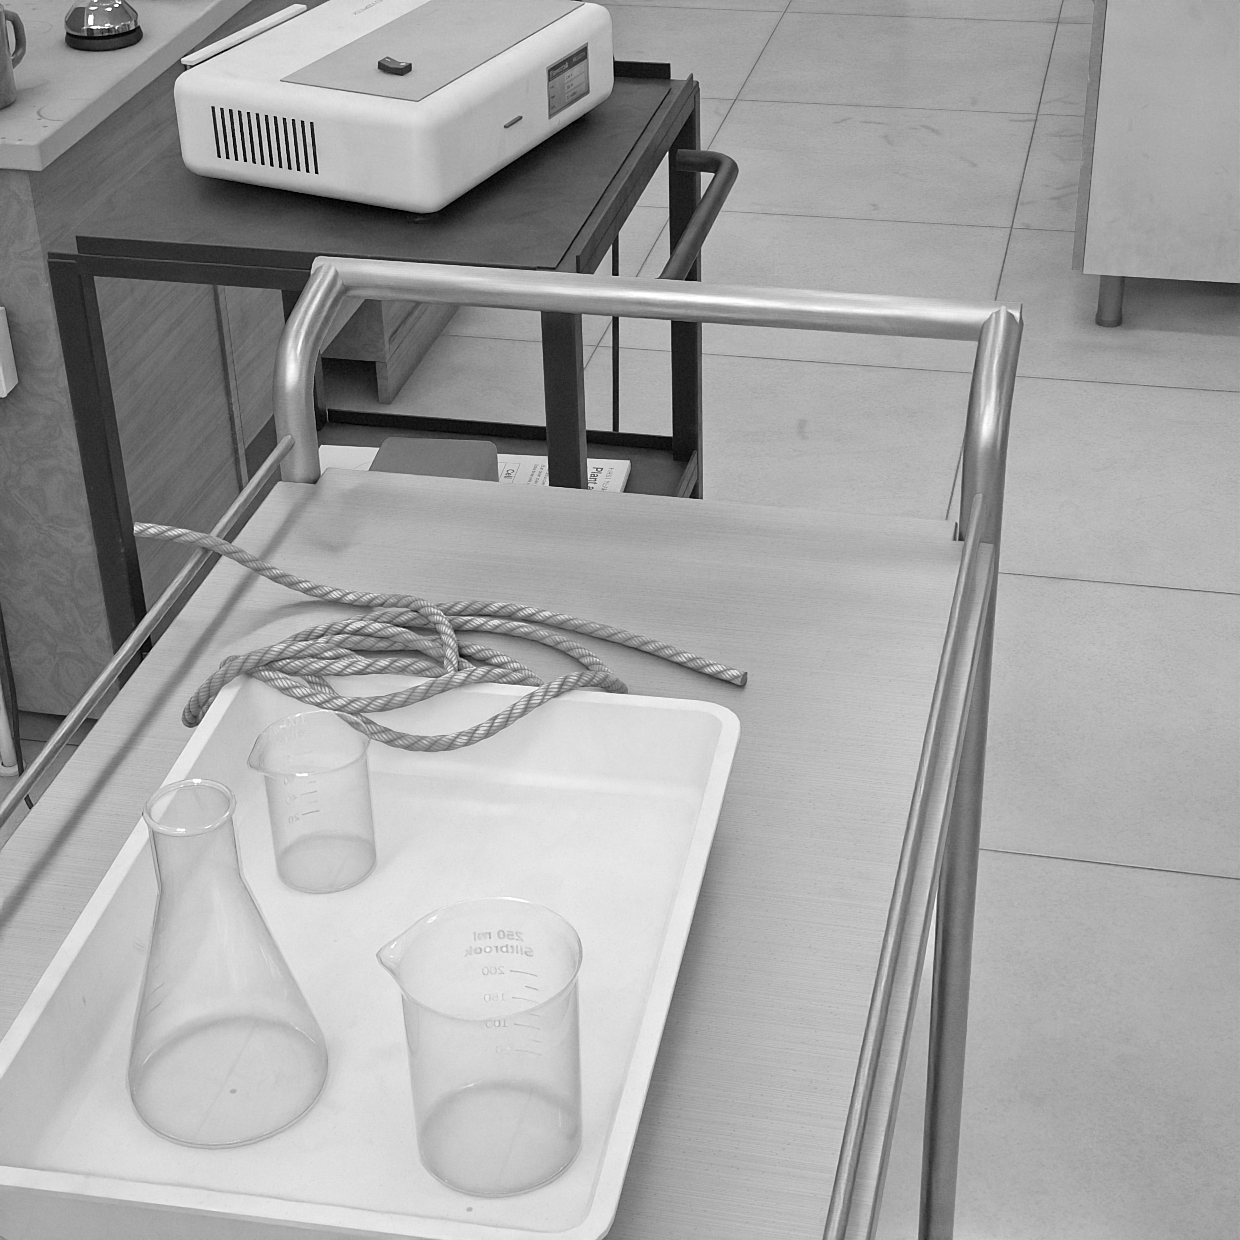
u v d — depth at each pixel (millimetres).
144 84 2469
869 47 4884
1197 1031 2231
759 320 1402
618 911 1052
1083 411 3385
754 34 4983
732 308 1401
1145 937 2354
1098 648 2827
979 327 1371
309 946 1037
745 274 3857
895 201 4123
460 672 1126
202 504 2802
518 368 3563
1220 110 3391
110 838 1117
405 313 3514
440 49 1758
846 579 1311
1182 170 3450
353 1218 833
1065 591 2946
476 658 1245
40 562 2523
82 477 2457
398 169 1669
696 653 1248
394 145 1661
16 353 2388
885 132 4432
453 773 1148
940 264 3871
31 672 2608
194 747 1094
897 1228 2023
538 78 1770
